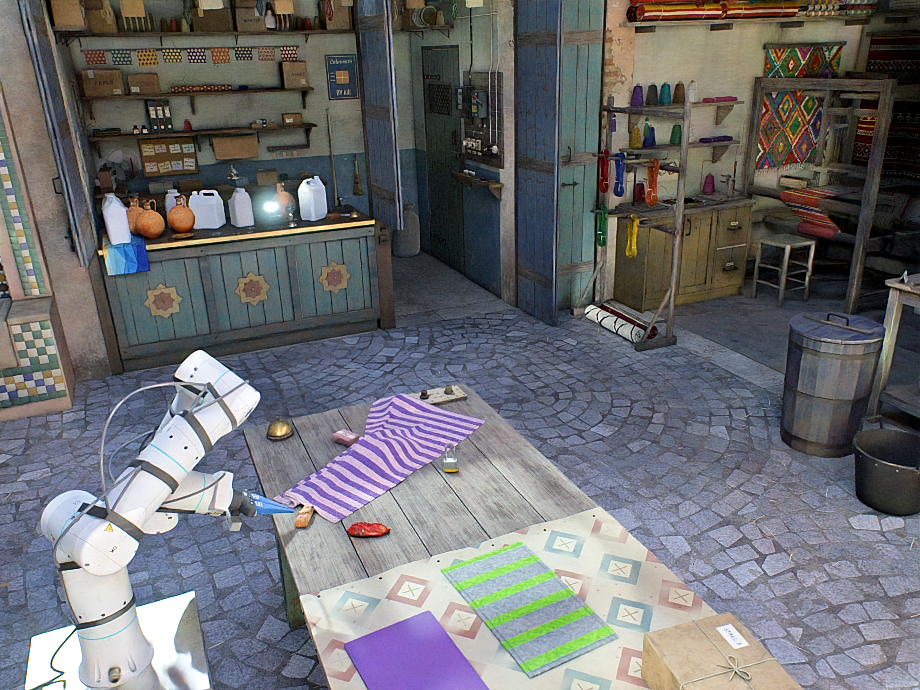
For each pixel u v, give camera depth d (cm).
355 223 535.3
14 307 450.1
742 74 606.6
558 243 546.2
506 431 253.1
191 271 506.1
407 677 154.7
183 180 681.8
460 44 626.0
